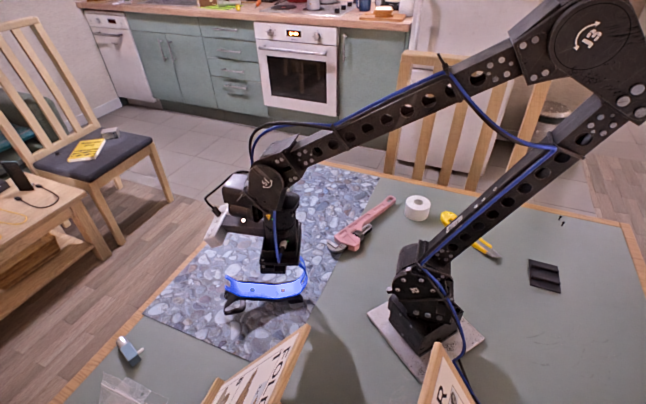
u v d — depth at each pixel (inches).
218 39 100.93
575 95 93.95
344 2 99.42
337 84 95.35
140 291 65.96
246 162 101.12
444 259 21.04
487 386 23.45
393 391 23.34
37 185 64.65
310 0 89.16
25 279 62.32
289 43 91.30
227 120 121.38
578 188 87.87
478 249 32.87
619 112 13.15
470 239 19.66
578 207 82.14
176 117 126.22
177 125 121.08
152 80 120.82
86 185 65.69
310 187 41.49
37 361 55.67
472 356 25.09
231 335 26.71
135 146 73.18
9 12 97.35
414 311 23.18
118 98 132.98
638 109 12.55
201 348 26.03
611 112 13.85
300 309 28.37
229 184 22.62
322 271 31.42
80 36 115.92
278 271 24.61
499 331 26.56
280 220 22.66
